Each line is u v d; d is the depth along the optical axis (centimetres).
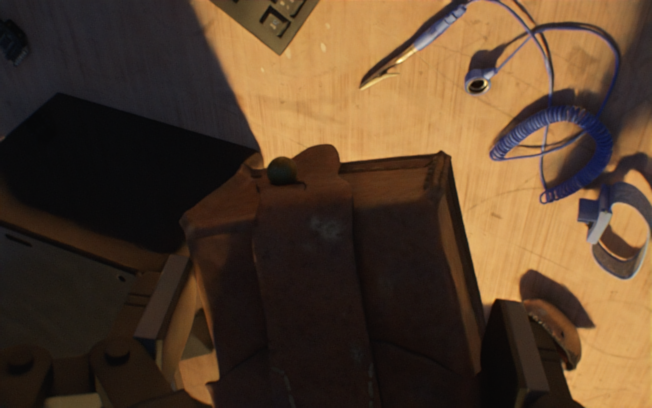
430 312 17.7
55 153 63.4
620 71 45.7
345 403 18.6
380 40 51.4
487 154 54.1
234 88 60.2
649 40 43.7
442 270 17.3
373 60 52.8
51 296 58.4
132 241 56.0
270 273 18.2
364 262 17.9
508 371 17.6
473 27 47.8
